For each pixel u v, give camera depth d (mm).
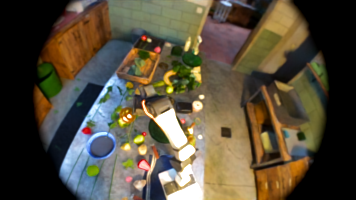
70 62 1798
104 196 634
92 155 731
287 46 2529
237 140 2068
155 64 1273
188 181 662
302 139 1455
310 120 1550
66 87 1909
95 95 1957
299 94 1831
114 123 859
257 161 1724
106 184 675
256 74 3262
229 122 2250
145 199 678
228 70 3204
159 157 831
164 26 2590
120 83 1129
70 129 1564
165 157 851
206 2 2140
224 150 1914
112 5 2311
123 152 808
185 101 1176
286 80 3272
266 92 1952
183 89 1122
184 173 547
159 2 2223
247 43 2751
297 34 2272
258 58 2893
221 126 2162
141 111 595
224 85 2819
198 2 2157
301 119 1481
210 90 2623
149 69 1304
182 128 1009
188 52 1668
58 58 1648
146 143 879
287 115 1493
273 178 1400
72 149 732
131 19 2525
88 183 649
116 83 1119
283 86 1928
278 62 2884
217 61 3332
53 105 1681
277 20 2164
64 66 1773
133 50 1348
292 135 1539
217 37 4239
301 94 1794
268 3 5130
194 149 468
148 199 682
